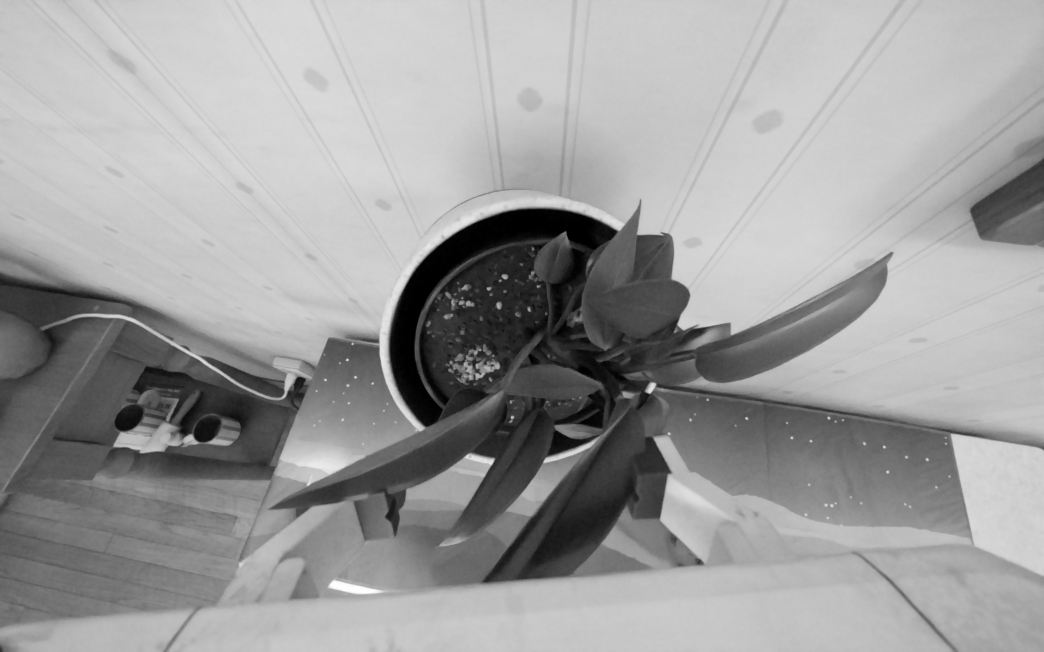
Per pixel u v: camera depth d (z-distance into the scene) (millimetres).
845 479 558
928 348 396
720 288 360
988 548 520
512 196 164
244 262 489
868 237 271
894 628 63
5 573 1235
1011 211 211
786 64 181
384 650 62
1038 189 200
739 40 175
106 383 731
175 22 213
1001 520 533
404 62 211
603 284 126
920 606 66
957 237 257
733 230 287
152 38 224
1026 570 71
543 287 173
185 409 1229
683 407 605
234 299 628
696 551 103
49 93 278
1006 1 148
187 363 864
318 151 285
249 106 258
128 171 350
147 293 679
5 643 64
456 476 572
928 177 221
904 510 540
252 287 564
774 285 342
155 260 533
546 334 164
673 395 613
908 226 256
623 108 214
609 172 257
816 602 67
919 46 166
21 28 233
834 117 199
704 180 250
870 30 164
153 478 840
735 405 604
